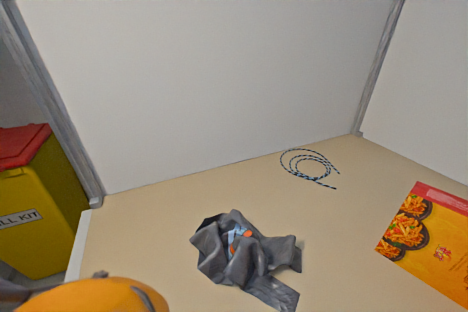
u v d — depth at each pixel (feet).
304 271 1.681
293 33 2.400
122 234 1.991
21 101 4.177
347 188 2.536
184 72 2.127
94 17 1.647
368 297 1.517
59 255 4.300
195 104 2.345
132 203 2.341
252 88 2.539
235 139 2.822
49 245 4.070
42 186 3.427
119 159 2.303
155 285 1.596
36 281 4.434
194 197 2.417
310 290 1.560
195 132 2.521
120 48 1.814
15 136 3.628
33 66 1.577
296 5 2.253
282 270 1.689
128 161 2.358
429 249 1.489
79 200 4.792
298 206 2.287
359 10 2.607
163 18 1.832
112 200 2.383
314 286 1.583
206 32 2.026
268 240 1.894
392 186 2.562
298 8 2.278
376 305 1.473
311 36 2.514
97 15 1.649
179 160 2.626
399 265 1.707
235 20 2.079
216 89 2.358
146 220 2.134
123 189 2.508
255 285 1.579
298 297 1.512
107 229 2.041
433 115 2.705
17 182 3.213
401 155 3.172
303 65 2.674
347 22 2.622
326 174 2.737
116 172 2.365
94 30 1.686
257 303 1.488
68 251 4.338
